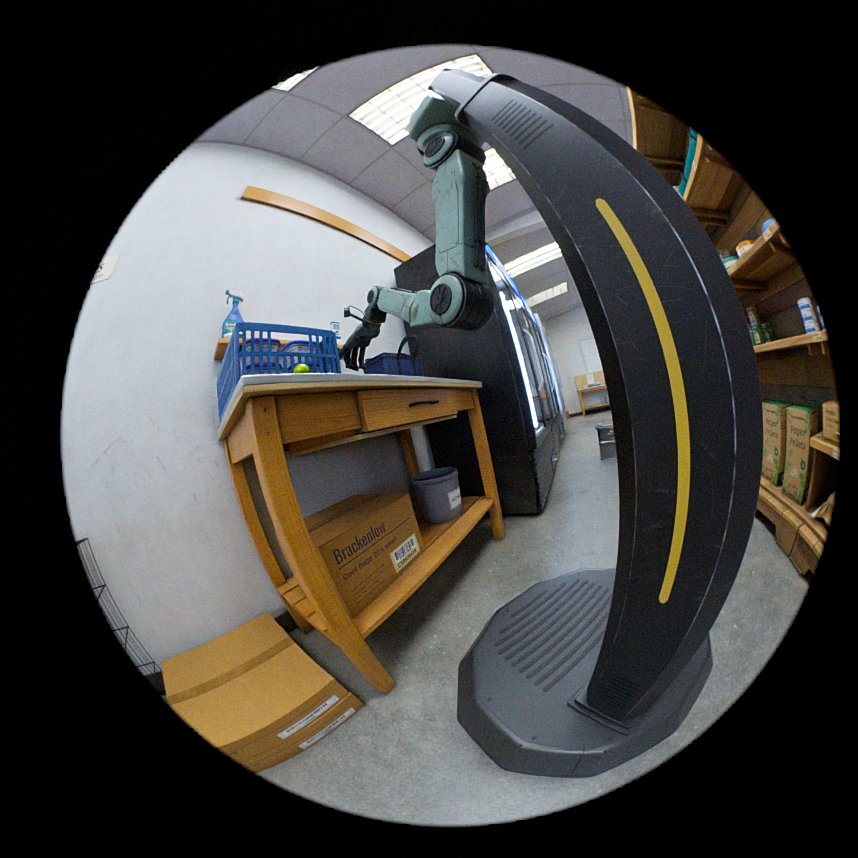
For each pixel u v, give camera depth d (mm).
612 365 129
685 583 83
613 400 142
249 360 418
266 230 716
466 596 851
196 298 478
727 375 59
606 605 358
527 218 2229
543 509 1494
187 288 422
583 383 6596
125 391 233
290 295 921
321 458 1030
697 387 77
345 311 561
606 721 101
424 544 896
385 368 1102
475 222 325
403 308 495
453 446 1619
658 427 103
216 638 328
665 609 93
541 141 76
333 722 241
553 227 130
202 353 550
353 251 1322
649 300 87
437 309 383
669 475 100
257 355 404
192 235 331
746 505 56
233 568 551
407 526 788
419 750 196
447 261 358
